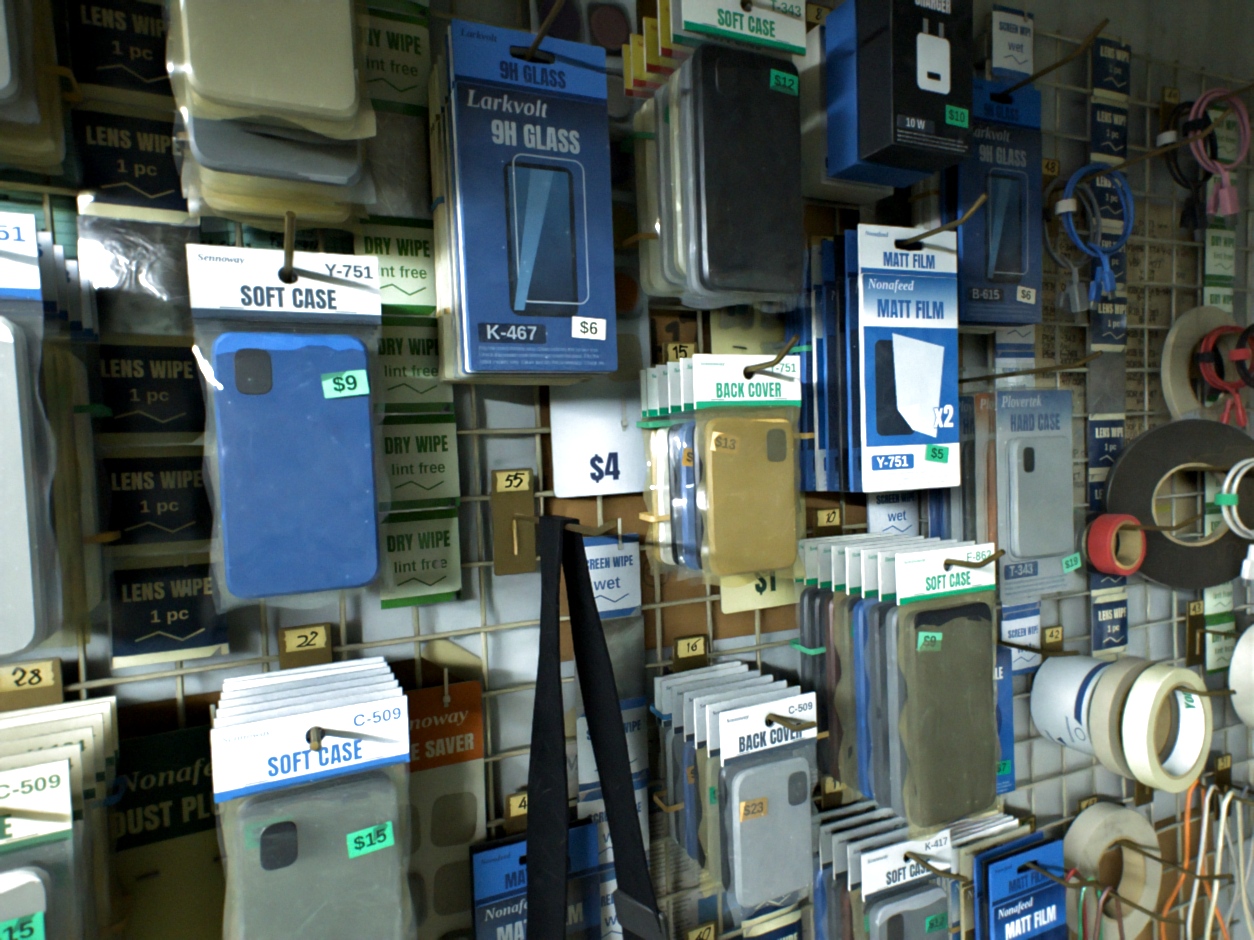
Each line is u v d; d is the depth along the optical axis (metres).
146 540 0.435
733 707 0.501
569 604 0.466
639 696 0.570
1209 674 0.865
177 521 0.440
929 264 0.551
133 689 0.455
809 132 0.579
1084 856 0.736
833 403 0.568
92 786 0.371
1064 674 0.716
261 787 0.365
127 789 0.437
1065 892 0.699
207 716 0.470
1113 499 0.759
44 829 0.326
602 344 0.458
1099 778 0.825
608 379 0.553
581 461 0.546
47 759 0.343
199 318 0.361
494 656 0.545
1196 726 0.681
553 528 0.432
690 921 0.617
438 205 0.472
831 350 0.565
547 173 0.442
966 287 0.614
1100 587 0.782
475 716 0.519
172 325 0.439
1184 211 0.798
